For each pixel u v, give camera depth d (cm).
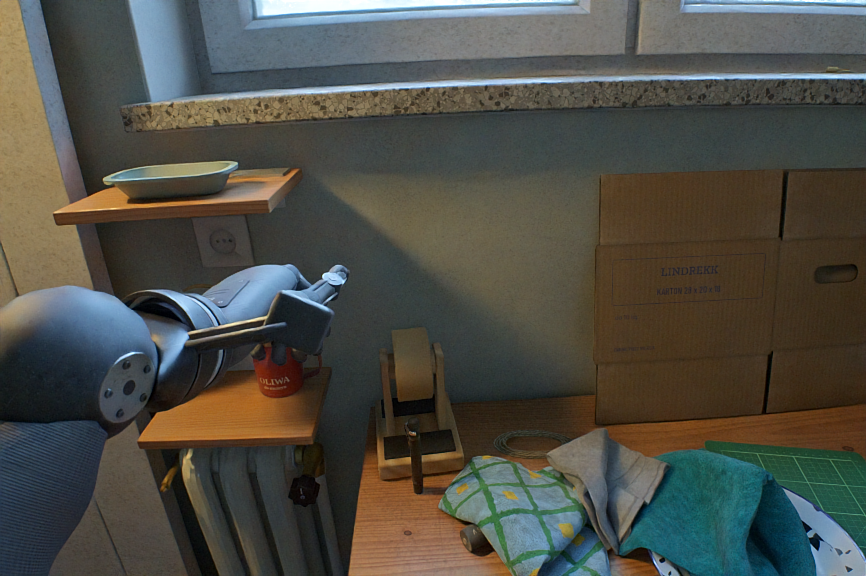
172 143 67.0
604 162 69.6
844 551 52.0
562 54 77.2
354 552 58.4
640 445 72.4
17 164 59.0
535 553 51.6
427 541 59.5
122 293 76.3
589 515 56.9
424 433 71.9
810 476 64.5
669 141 68.5
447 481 68.1
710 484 57.4
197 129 66.3
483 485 61.9
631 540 55.1
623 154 69.1
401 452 68.6
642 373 74.9
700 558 52.8
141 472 76.3
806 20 75.3
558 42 76.4
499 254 75.1
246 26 74.7
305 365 82.6
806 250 71.8
